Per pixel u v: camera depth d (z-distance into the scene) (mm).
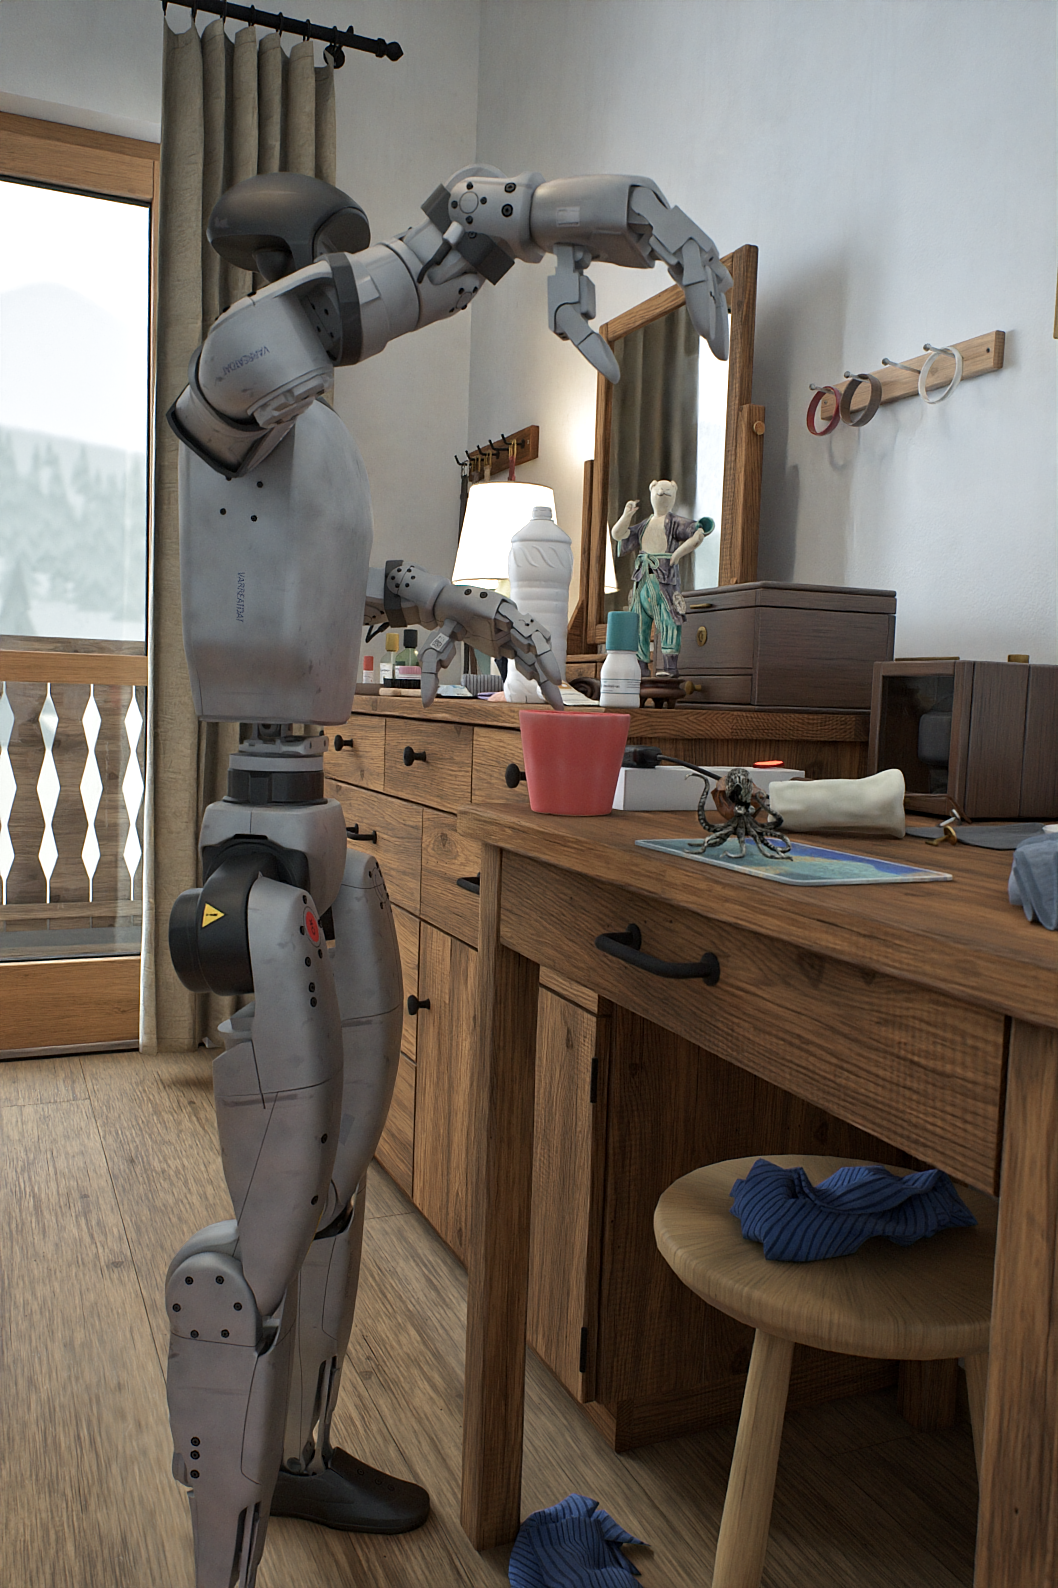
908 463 1631
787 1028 778
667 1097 1407
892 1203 983
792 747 1432
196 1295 1035
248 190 1063
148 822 2689
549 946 1102
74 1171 2200
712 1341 1462
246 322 776
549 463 2652
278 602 1038
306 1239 1039
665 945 916
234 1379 1036
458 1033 1756
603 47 2421
